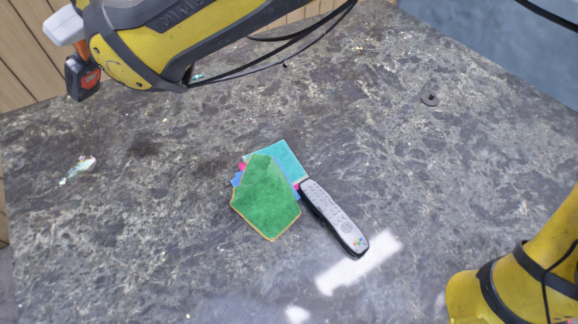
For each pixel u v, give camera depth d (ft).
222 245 2.114
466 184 2.503
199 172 2.486
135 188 2.372
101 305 1.851
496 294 1.529
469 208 2.363
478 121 2.973
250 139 2.725
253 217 2.232
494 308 1.557
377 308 1.897
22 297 1.860
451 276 2.034
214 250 2.090
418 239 2.190
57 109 2.880
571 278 1.253
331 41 3.766
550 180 2.558
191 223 2.207
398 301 1.926
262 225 2.202
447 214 2.324
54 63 3.157
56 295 1.875
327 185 2.450
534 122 2.994
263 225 2.202
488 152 2.728
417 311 1.893
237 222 2.225
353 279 2.001
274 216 2.242
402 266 2.065
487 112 3.059
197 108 2.949
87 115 2.843
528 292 1.349
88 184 2.379
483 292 1.618
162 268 2.002
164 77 0.922
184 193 2.360
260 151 2.553
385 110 3.022
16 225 2.148
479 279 1.677
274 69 3.373
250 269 2.019
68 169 2.460
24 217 2.188
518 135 2.874
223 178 2.458
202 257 2.057
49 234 2.116
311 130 2.819
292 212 2.260
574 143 2.836
